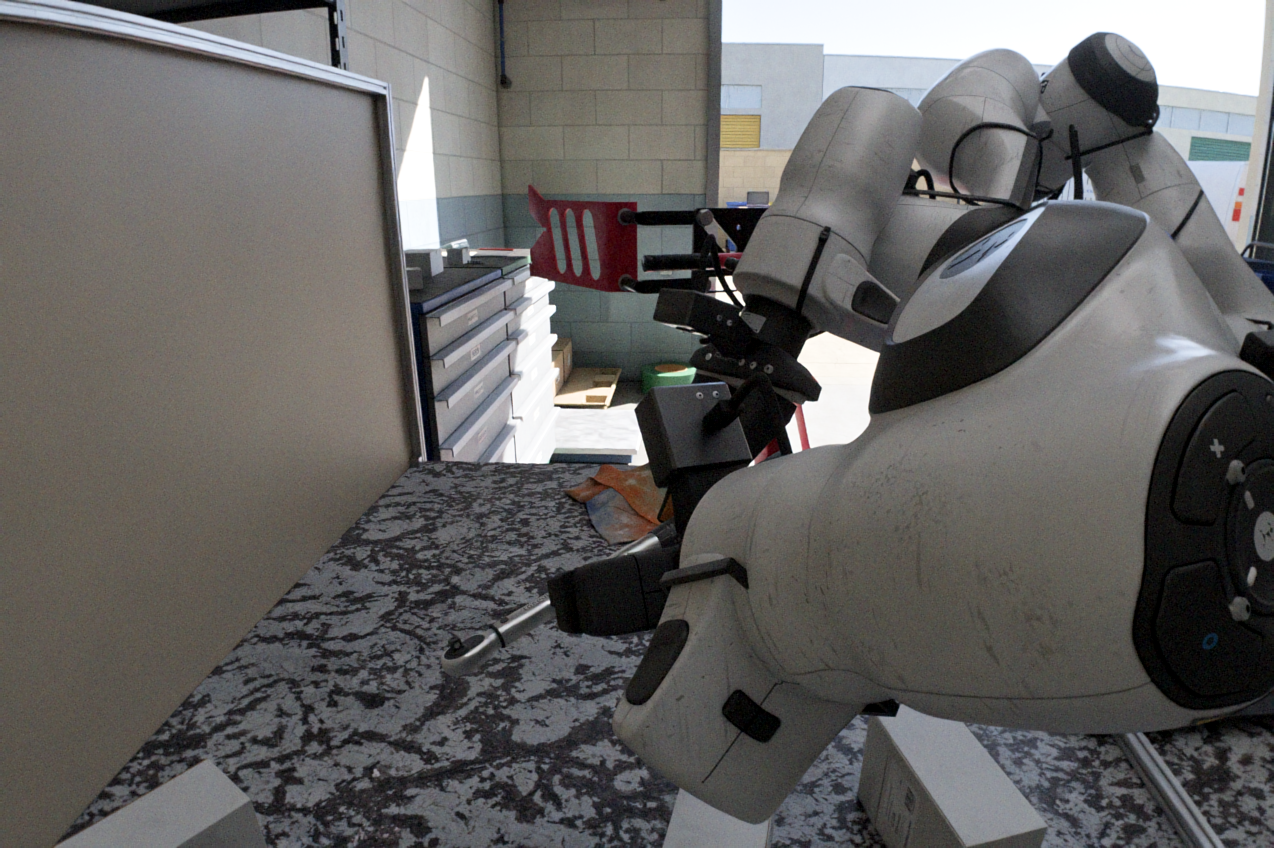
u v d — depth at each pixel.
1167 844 0.567
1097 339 0.171
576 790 0.652
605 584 0.307
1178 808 0.580
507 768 0.676
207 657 0.791
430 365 1.688
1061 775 0.654
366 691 0.777
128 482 0.669
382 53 2.649
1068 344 0.177
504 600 0.955
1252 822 0.576
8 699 0.517
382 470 1.276
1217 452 0.128
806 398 0.480
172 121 0.705
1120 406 0.139
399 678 0.800
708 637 0.231
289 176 0.944
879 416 0.222
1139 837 0.577
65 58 0.553
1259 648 0.129
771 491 0.231
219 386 0.814
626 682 0.798
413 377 1.361
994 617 0.148
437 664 0.825
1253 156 4.263
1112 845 0.572
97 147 0.605
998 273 0.197
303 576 1.007
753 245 0.512
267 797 0.628
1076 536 0.134
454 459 1.870
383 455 1.279
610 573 0.307
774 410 0.298
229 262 0.823
